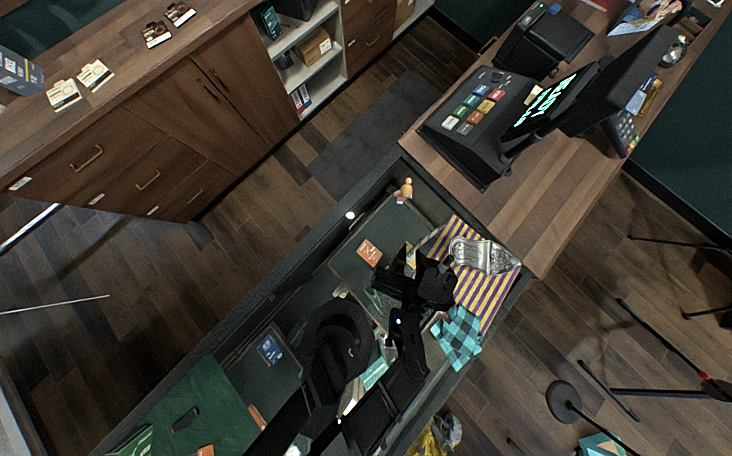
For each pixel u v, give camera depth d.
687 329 1.391
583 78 0.420
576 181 0.615
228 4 0.832
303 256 0.573
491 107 0.571
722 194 1.339
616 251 1.504
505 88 0.593
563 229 0.583
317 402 0.332
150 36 0.786
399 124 1.725
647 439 1.256
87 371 1.330
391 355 1.353
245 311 0.542
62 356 1.348
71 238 1.517
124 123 0.817
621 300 1.400
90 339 1.371
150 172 1.017
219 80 0.937
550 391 1.298
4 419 0.663
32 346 1.361
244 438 0.474
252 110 1.209
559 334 1.383
